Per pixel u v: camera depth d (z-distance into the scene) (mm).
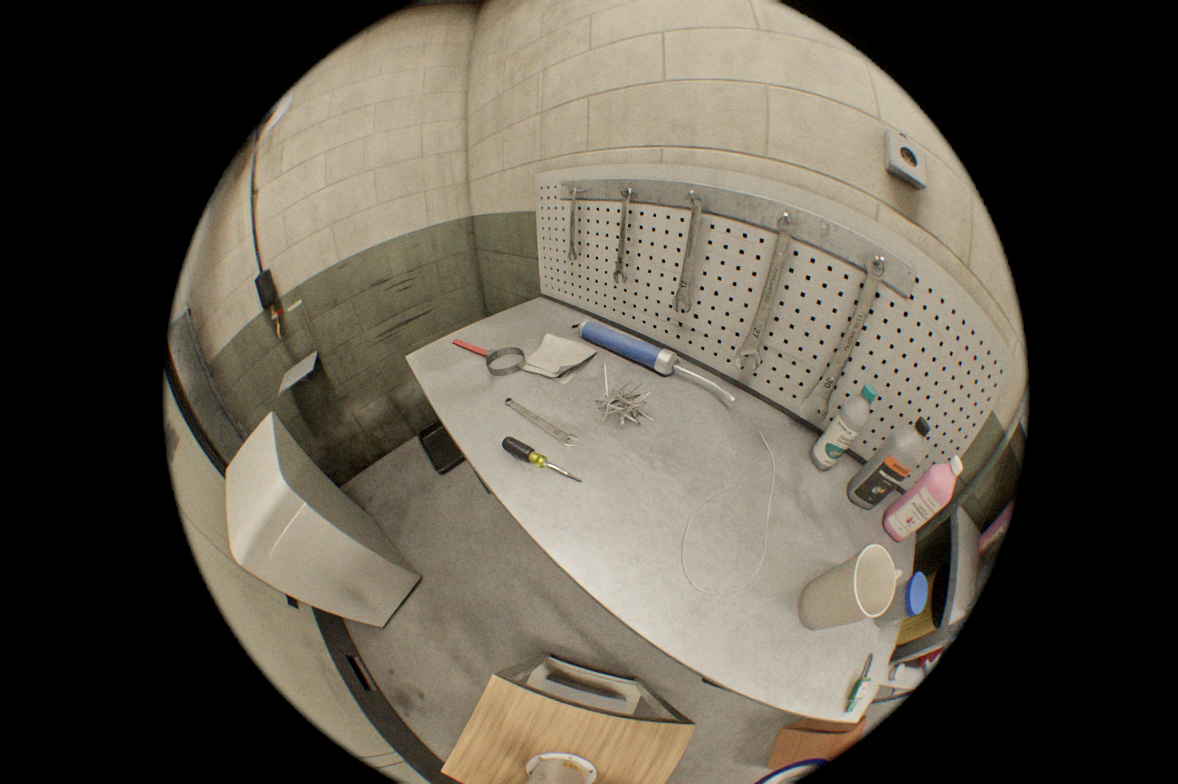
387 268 972
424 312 1256
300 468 506
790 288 427
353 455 1204
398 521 1099
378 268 934
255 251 293
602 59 319
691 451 494
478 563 1012
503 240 1072
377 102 356
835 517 352
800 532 346
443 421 538
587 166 582
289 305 612
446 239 1134
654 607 289
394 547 957
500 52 390
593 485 441
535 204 823
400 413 1397
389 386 1271
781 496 406
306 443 904
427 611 784
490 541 1102
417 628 706
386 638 609
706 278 557
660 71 289
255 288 397
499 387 625
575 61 353
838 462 447
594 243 727
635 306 769
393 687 410
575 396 605
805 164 267
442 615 789
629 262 683
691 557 342
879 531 296
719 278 548
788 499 399
